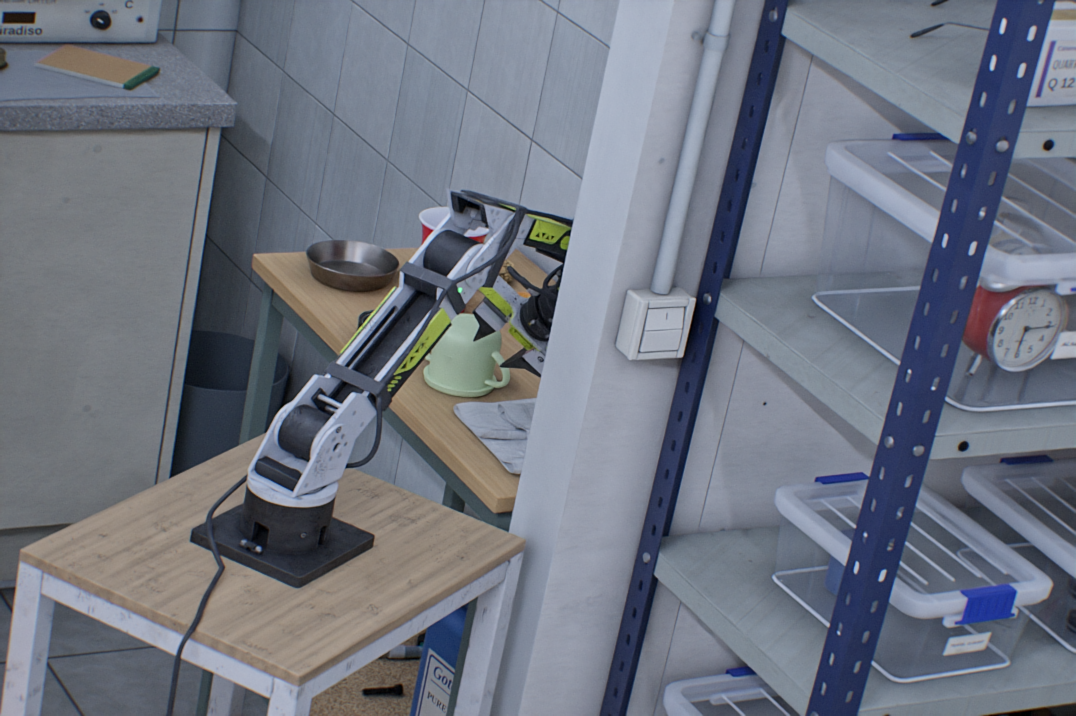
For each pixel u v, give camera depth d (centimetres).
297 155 468.1
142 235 429.4
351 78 449.2
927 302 275.4
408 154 433.8
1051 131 269.7
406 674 402.5
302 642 291.3
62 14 430.5
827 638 293.1
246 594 298.6
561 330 316.1
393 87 436.8
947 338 275.9
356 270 386.8
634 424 316.8
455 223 315.9
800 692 298.4
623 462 318.7
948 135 271.5
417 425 347.8
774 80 301.4
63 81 417.7
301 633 293.0
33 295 425.8
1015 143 268.0
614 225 305.0
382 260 388.1
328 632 294.1
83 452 442.9
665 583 320.2
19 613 302.6
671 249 304.3
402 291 312.6
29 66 421.3
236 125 488.7
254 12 479.5
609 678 331.6
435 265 312.3
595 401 312.7
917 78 277.6
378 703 394.1
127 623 295.3
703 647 338.1
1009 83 264.1
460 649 344.8
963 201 269.7
